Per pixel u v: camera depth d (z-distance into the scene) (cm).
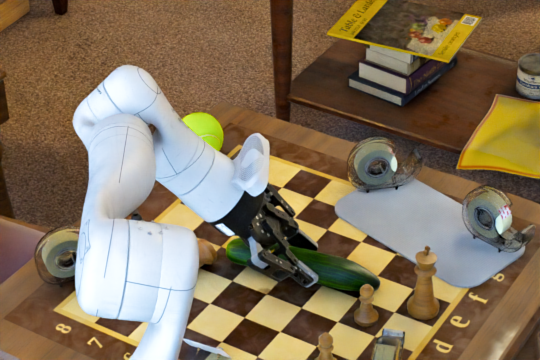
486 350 158.6
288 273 161.9
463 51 320.6
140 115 150.4
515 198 182.8
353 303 165.8
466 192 184.1
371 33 301.2
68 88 344.7
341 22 305.5
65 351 159.8
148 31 367.9
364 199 182.7
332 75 312.9
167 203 183.3
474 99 303.3
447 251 173.2
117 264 122.0
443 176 187.2
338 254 173.6
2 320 164.5
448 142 289.6
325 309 165.0
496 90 306.2
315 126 328.2
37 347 160.5
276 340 160.6
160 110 151.2
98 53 358.8
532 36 361.8
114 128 142.9
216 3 380.2
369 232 176.8
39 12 377.9
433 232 176.5
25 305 166.7
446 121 296.2
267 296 167.2
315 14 373.9
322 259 166.8
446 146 289.0
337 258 166.7
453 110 299.8
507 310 164.3
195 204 157.8
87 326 163.3
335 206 181.5
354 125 328.3
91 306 123.1
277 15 294.3
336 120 330.2
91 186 134.5
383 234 176.4
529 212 180.2
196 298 167.1
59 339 161.5
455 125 294.9
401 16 307.3
